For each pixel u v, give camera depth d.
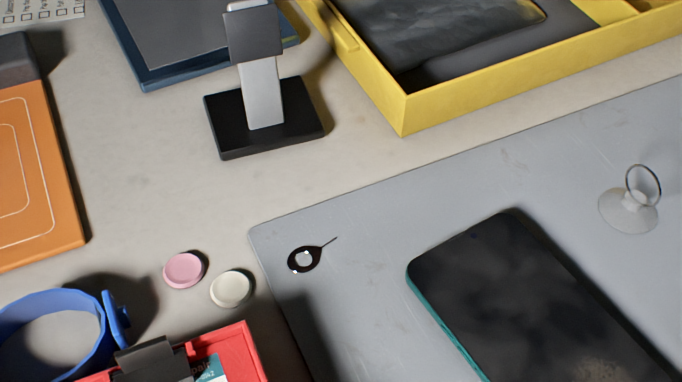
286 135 0.416
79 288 0.355
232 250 0.373
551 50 0.437
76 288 0.355
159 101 0.447
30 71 0.445
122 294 0.354
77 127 0.430
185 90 0.454
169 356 0.290
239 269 0.365
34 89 0.445
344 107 0.447
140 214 0.387
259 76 0.399
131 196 0.396
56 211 0.381
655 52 0.490
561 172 0.410
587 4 0.506
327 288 0.355
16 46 0.446
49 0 0.515
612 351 0.326
